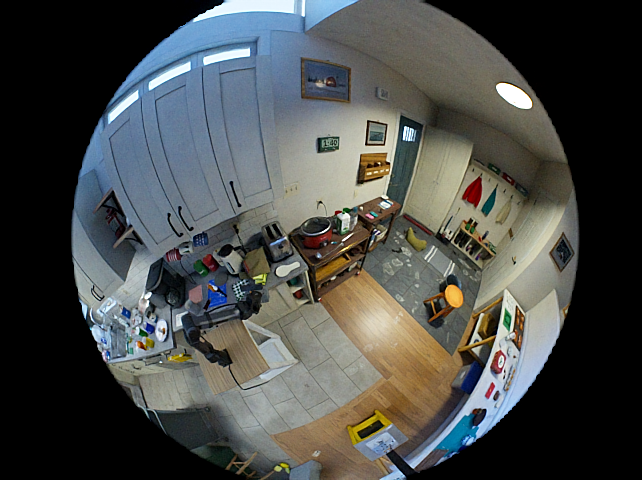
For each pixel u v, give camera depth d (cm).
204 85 19.9
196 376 70.2
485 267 168.5
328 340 134.2
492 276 126.2
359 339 133.4
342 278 178.0
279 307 124.4
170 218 41.4
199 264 83.7
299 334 138.8
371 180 168.0
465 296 148.8
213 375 37.9
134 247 41.9
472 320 117.0
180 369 61.4
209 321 37.1
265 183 66.7
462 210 214.7
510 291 67.8
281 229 102.2
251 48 27.2
